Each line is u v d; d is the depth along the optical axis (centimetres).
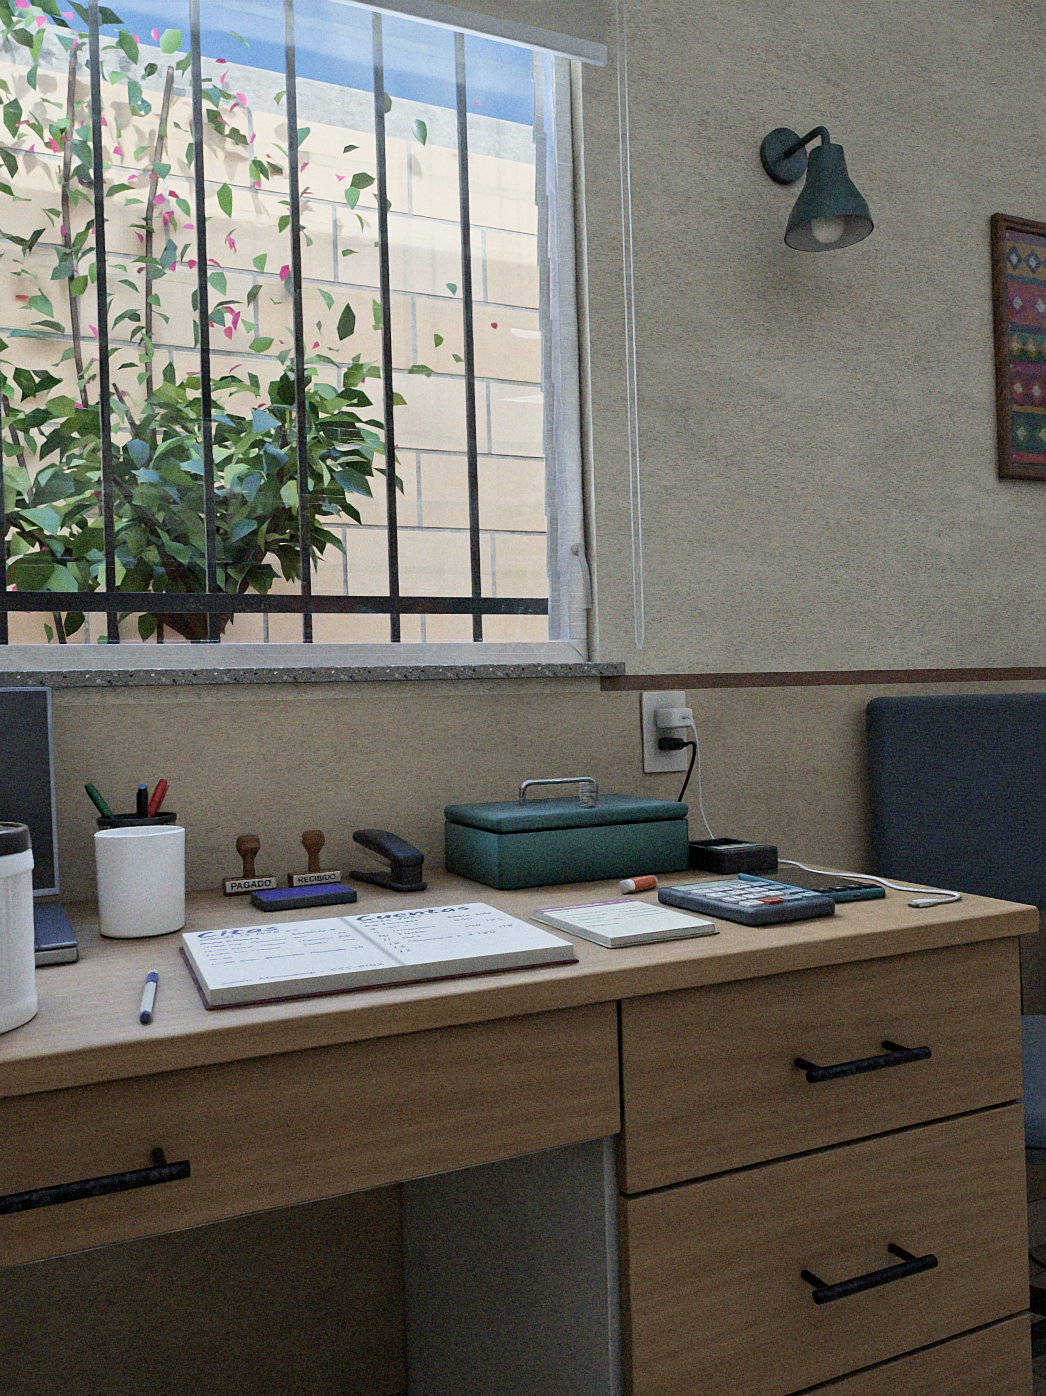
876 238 172.0
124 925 99.7
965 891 162.1
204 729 128.5
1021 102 185.7
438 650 144.0
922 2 176.7
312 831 125.8
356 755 136.1
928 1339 97.6
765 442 162.6
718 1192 88.6
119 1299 123.8
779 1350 90.9
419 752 139.5
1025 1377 102.5
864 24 171.6
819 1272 92.7
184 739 127.6
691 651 156.7
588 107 151.0
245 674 128.4
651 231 154.9
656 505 154.6
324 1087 75.4
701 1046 88.1
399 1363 137.3
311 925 96.9
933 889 112.7
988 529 181.2
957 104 179.6
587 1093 83.8
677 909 106.2
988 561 181.1
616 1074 84.9
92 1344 122.6
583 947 91.1
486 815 123.4
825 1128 93.2
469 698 142.5
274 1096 73.9
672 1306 86.7
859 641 169.5
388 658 141.1
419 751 139.5
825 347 167.6
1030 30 186.8
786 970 90.1
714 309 159.2
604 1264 86.9
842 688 168.0
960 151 179.7
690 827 156.3
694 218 158.0
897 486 173.1
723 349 159.7
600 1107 84.2
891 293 173.2
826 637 166.9
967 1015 100.1
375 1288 136.2
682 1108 87.3
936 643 176.1
